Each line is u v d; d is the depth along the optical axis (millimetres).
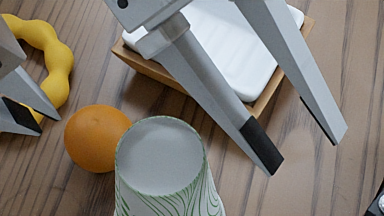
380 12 639
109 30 637
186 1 412
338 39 627
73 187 570
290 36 401
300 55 404
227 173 572
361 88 604
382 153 577
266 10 392
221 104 431
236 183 568
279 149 581
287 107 598
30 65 623
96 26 640
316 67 415
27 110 462
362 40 626
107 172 575
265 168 435
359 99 600
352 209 556
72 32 637
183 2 413
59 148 586
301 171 571
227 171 573
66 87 591
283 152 579
